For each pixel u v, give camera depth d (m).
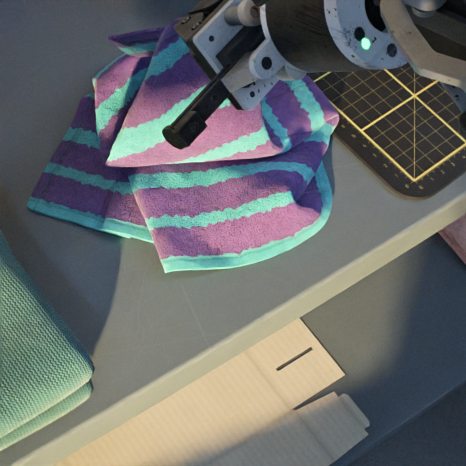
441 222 0.697
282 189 0.651
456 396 1.486
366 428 1.200
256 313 0.637
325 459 1.177
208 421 1.197
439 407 1.477
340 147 0.705
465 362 1.248
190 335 0.628
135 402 0.613
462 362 1.248
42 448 0.587
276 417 1.202
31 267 0.648
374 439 1.194
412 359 1.248
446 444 1.447
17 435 0.574
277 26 0.486
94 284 0.644
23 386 0.560
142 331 0.628
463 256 1.316
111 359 0.618
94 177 0.682
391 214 0.678
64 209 0.668
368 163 0.695
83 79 0.728
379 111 0.718
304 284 0.649
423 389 1.228
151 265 0.652
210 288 0.645
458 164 0.697
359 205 0.681
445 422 1.465
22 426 0.574
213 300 0.641
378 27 0.475
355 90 0.727
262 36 0.511
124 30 0.753
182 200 0.664
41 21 0.756
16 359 0.569
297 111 0.694
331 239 0.667
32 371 0.565
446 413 1.472
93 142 0.697
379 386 1.229
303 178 0.668
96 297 0.639
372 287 1.298
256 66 0.490
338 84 0.729
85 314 0.633
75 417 0.598
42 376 0.564
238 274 0.651
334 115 0.700
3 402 0.555
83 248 0.657
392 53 0.471
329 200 0.679
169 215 0.658
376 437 1.195
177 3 0.769
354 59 0.464
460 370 1.242
